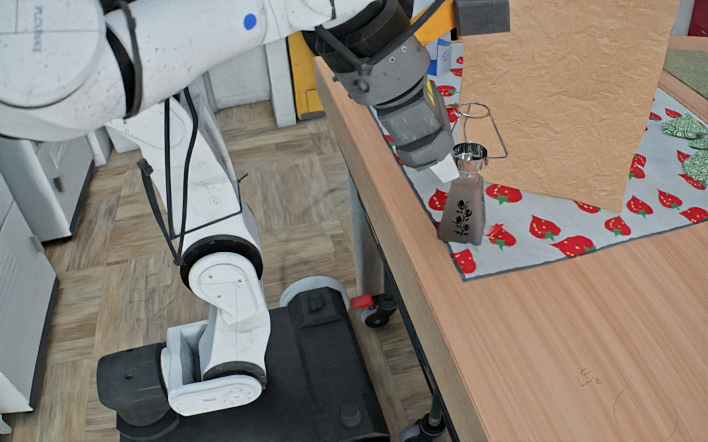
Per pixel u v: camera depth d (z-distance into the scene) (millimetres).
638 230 616
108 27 264
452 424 586
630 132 564
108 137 2420
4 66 195
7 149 1534
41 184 1669
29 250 1444
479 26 398
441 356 536
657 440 397
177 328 1106
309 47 2166
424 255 609
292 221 1893
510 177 686
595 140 593
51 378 1389
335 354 1206
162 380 1023
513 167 674
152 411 1034
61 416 1285
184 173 660
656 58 484
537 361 483
